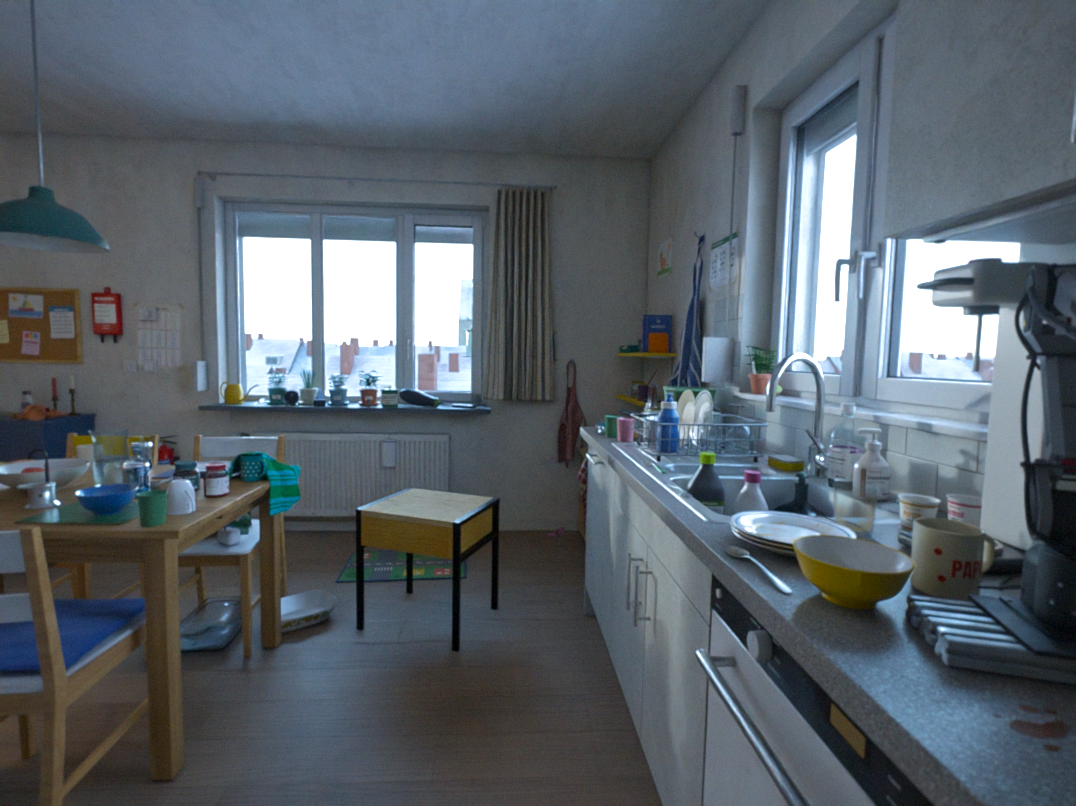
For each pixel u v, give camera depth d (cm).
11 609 120.2
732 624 92.3
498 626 246.7
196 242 355.4
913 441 129.0
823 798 66.4
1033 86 66.9
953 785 42.7
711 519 108.8
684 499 123.9
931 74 83.0
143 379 360.0
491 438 376.7
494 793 152.5
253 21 223.6
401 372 381.5
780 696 76.9
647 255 373.4
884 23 158.7
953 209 78.6
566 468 381.5
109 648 143.8
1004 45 70.9
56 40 240.3
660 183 345.7
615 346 376.9
